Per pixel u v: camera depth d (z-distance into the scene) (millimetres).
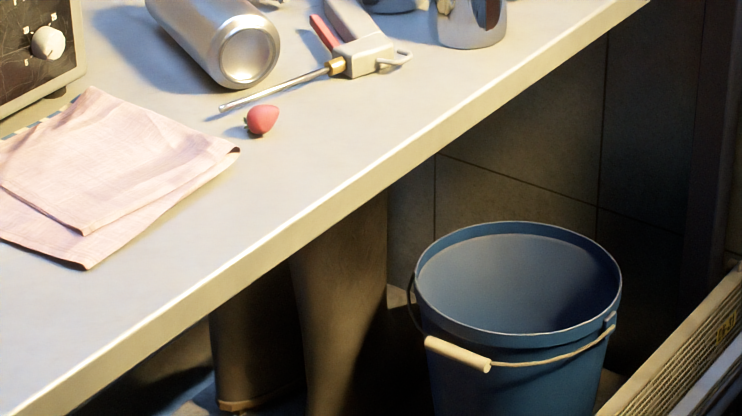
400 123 1301
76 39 1329
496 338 1804
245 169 1241
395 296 2316
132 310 1081
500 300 2041
